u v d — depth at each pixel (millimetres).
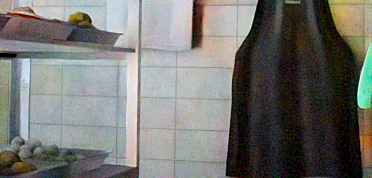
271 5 2546
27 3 2823
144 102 2679
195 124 2626
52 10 2799
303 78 2496
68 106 2752
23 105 2794
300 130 2499
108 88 2718
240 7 2618
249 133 2538
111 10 2672
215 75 2621
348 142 2448
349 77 2471
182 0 2607
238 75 2551
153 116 2667
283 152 2473
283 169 2465
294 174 2474
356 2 2517
